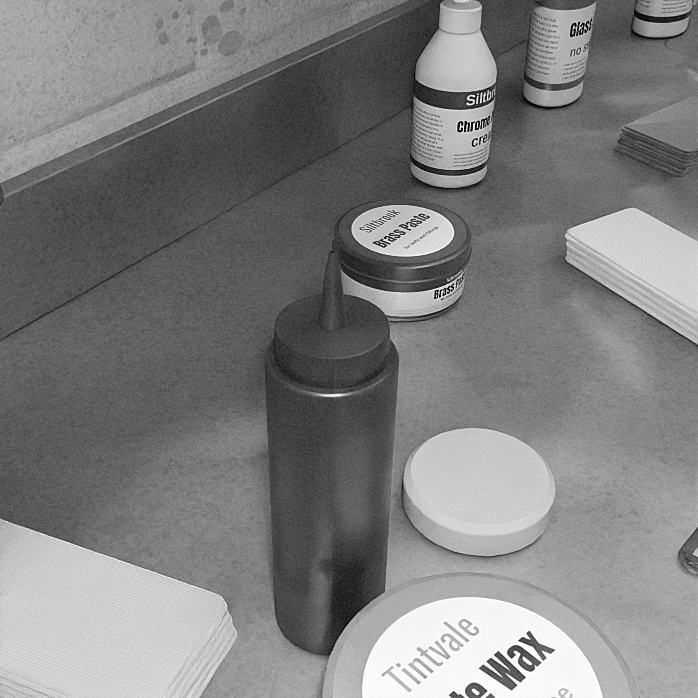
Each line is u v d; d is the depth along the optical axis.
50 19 0.649
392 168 0.902
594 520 0.558
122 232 0.742
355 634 0.426
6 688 0.457
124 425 0.617
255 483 0.578
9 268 0.667
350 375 0.388
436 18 0.991
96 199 0.709
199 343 0.686
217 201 0.819
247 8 0.797
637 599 0.514
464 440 0.574
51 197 0.674
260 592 0.514
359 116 0.943
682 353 0.684
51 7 0.646
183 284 0.745
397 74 0.971
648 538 0.547
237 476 0.582
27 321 0.698
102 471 0.584
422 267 0.679
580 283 0.753
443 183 0.865
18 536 0.511
